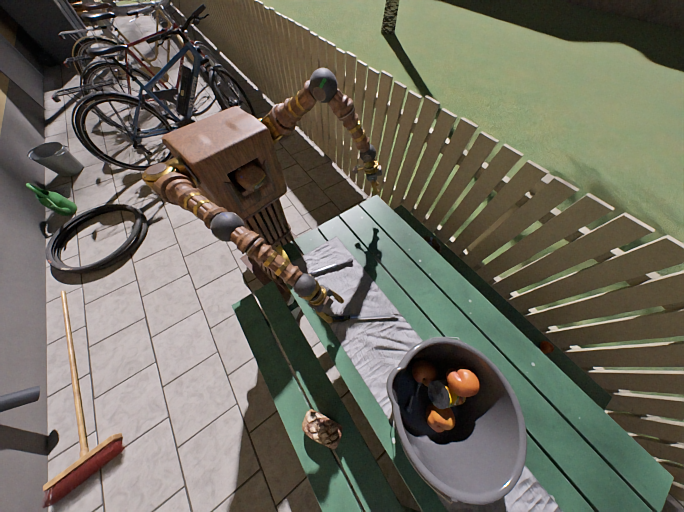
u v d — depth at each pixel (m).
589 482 0.664
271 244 1.276
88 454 1.125
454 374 0.649
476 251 1.392
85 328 1.508
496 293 1.278
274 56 2.344
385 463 1.192
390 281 0.992
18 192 1.874
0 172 1.823
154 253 1.828
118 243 1.866
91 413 1.268
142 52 3.967
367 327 0.883
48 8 3.195
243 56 3.124
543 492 0.650
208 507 1.090
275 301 1.216
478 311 0.931
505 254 1.232
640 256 0.786
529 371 0.817
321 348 1.482
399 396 0.760
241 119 0.803
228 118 0.812
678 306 0.784
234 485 1.132
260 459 1.186
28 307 1.468
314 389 1.006
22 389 1.220
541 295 1.175
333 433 0.857
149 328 1.520
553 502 0.639
